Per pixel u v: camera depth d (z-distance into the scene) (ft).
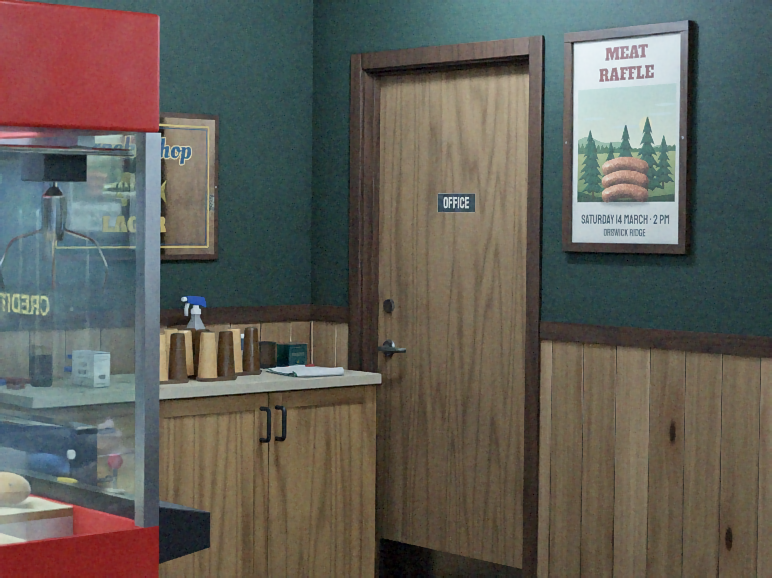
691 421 17.846
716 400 17.600
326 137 22.213
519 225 19.980
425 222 21.183
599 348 18.777
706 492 17.717
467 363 20.672
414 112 21.297
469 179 20.589
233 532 19.844
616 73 18.489
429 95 21.087
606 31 18.521
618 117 18.480
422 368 21.273
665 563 18.139
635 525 18.439
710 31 17.570
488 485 20.442
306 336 22.494
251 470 19.979
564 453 19.192
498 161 20.218
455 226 20.785
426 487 21.258
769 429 17.115
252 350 20.714
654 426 18.217
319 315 22.348
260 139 21.893
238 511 19.879
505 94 20.111
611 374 18.654
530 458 19.514
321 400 20.593
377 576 21.982
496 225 20.262
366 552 21.142
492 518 20.402
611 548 18.700
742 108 17.288
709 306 17.643
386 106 21.686
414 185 21.321
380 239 21.819
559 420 19.240
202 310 21.380
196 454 19.468
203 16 21.258
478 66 20.273
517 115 19.972
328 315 22.210
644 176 18.225
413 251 21.357
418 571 21.391
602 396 18.757
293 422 20.355
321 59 22.260
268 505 20.139
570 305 19.084
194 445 19.446
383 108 21.730
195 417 19.441
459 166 20.713
